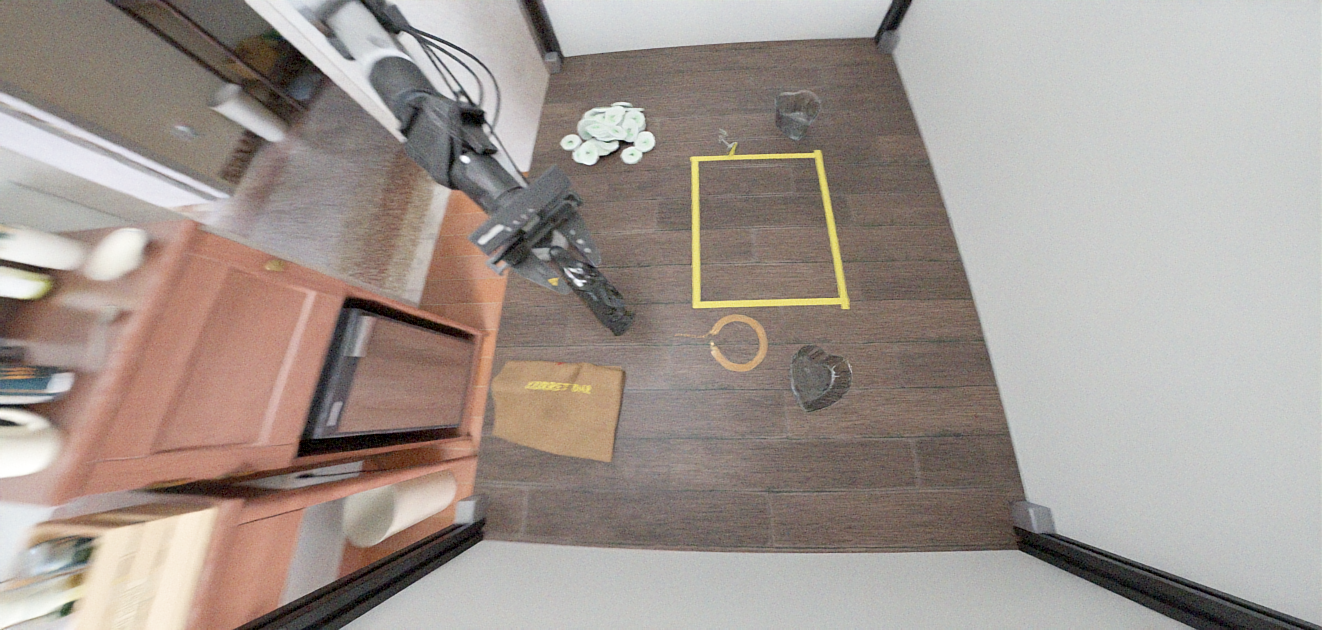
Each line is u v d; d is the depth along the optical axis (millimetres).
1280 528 232
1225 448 265
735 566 425
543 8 709
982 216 531
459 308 1428
